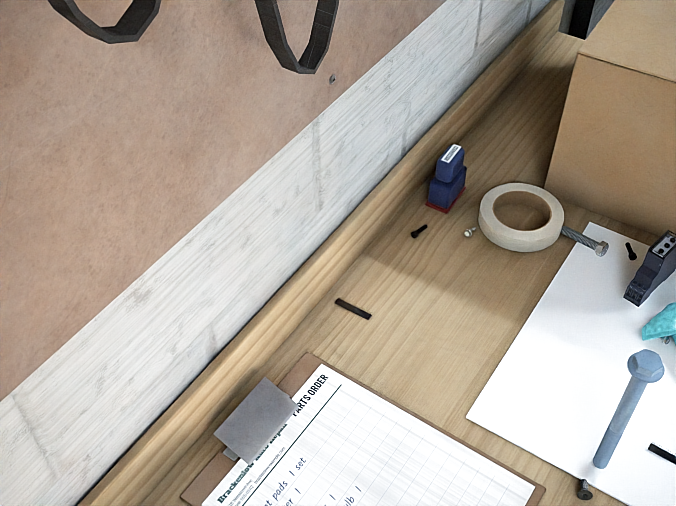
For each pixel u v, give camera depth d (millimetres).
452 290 1030
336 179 945
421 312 1005
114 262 613
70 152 525
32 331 565
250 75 665
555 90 1330
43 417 654
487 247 1082
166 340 768
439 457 861
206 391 851
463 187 1156
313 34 638
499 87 1293
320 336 980
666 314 964
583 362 948
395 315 1002
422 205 1140
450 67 1112
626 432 883
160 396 803
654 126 991
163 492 840
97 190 563
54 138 508
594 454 864
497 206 1129
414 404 912
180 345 795
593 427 887
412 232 1090
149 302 716
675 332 947
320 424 890
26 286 542
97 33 426
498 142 1237
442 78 1103
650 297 1016
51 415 662
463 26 1090
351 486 839
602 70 980
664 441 875
